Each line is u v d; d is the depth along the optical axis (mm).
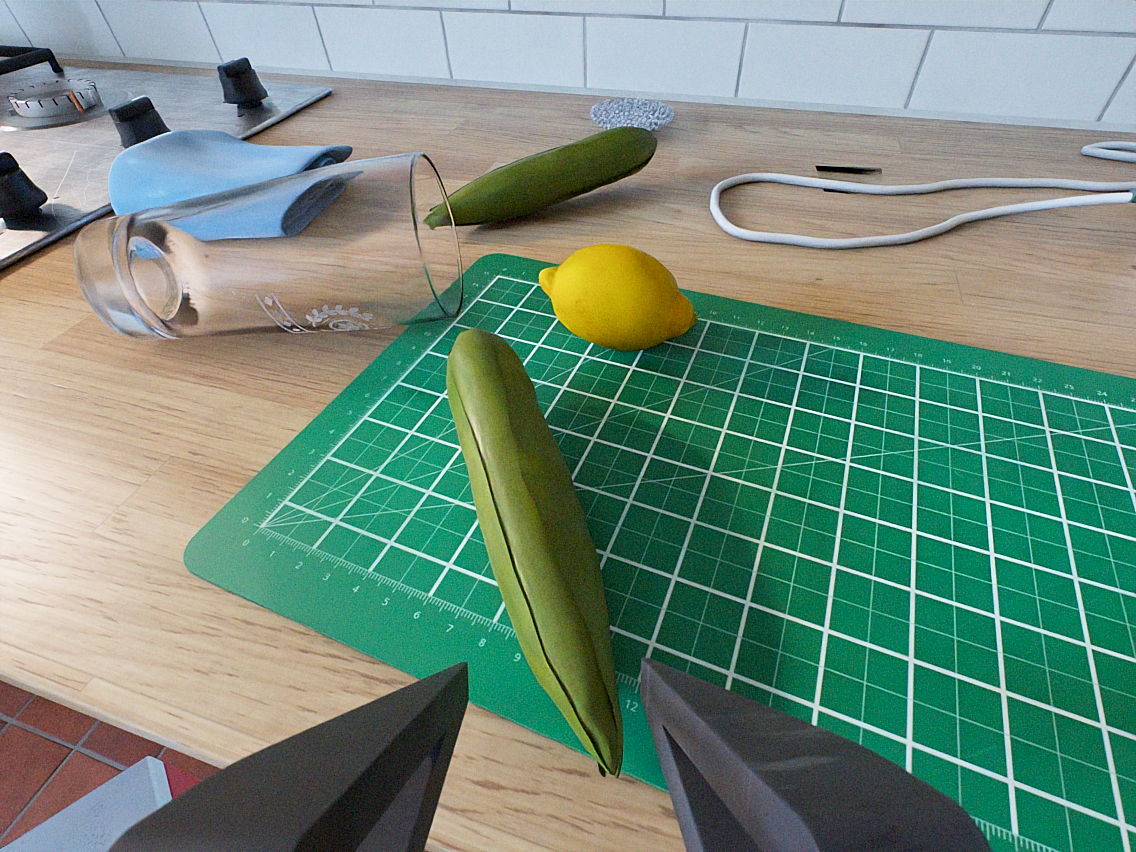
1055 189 400
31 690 202
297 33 619
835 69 501
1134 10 423
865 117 507
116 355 296
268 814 65
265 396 271
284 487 229
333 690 177
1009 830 145
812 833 62
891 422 245
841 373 268
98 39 696
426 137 500
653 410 254
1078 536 204
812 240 349
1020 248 347
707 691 108
